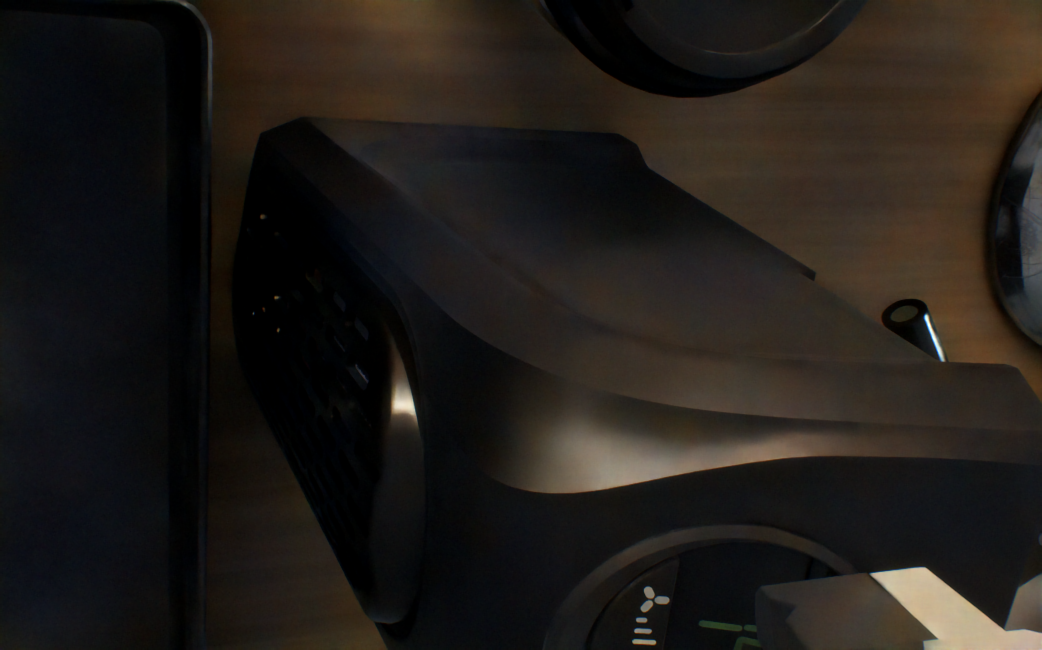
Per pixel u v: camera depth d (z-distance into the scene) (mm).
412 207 192
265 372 222
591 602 136
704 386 135
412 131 256
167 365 270
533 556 136
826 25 170
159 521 286
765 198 305
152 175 250
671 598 137
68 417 268
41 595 285
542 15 192
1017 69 311
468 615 145
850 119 302
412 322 165
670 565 135
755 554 138
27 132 239
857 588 86
